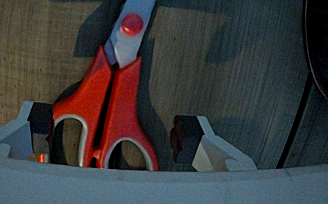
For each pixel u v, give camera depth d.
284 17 0.166
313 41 0.167
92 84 0.140
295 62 0.182
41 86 0.143
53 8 0.130
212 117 0.179
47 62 0.140
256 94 0.182
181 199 0.075
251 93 0.181
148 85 0.160
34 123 0.103
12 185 0.063
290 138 0.216
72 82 0.148
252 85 0.179
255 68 0.174
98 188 0.072
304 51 0.181
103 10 0.138
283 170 0.095
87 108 0.144
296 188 0.086
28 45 0.133
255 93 0.182
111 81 0.148
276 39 0.171
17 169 0.069
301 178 0.091
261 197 0.080
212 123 0.181
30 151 0.108
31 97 0.144
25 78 0.139
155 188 0.076
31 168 0.071
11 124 0.097
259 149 0.202
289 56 0.179
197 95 0.170
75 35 0.139
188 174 0.085
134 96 0.148
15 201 0.059
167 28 0.150
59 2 0.130
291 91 0.190
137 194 0.073
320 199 0.082
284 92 0.189
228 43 0.163
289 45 0.175
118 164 0.175
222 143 0.117
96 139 0.164
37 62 0.138
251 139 0.196
